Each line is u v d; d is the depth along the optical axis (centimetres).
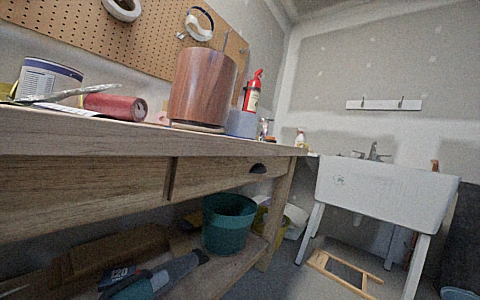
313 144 148.0
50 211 16.7
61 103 24.7
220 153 30.7
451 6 94.8
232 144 33.1
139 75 65.1
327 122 141.8
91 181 19.5
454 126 92.4
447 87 95.3
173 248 63.7
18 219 14.8
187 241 69.7
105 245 56.6
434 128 98.3
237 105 120.9
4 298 36.5
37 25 39.4
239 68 111.5
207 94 29.6
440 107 97.0
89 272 48.1
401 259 101.7
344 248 115.6
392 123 112.7
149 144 19.8
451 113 93.6
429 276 92.3
